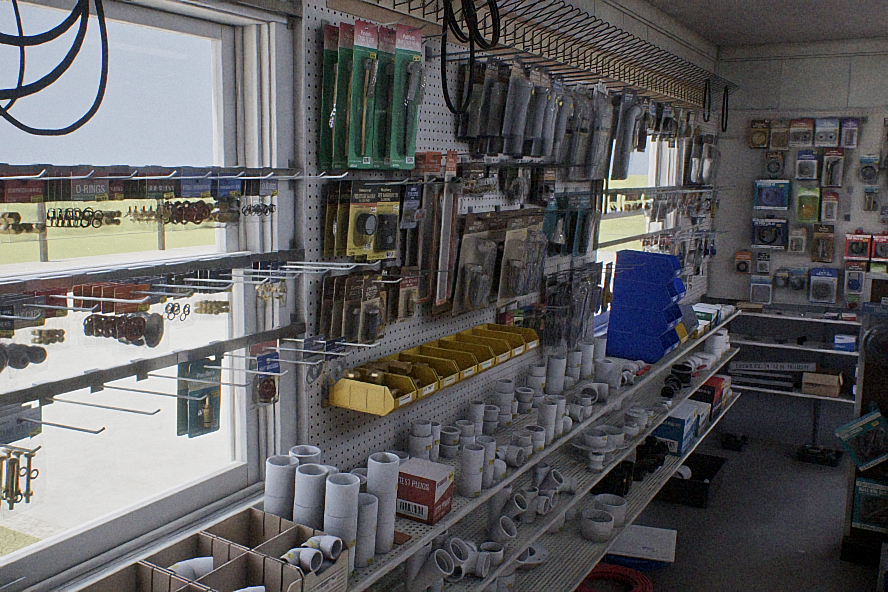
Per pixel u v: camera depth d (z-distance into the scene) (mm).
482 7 2700
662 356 3942
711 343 5206
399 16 2291
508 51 2890
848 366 5630
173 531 1811
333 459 2200
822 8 4420
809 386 5499
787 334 5789
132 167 1557
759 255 5744
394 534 2072
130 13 1691
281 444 2053
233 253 1955
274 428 2050
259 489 2043
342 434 2226
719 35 5334
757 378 5695
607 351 4065
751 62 5691
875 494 4013
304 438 2092
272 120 1945
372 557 1925
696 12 4581
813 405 5763
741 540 4324
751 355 5919
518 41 2933
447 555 2239
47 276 1522
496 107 2565
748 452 5690
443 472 2175
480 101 2595
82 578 1601
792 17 4686
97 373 1524
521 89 2517
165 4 1697
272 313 2009
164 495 1818
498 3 2895
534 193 3120
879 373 4003
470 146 2714
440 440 2609
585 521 3350
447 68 2545
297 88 1976
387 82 2078
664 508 4721
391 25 2262
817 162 5516
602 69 3614
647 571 3973
